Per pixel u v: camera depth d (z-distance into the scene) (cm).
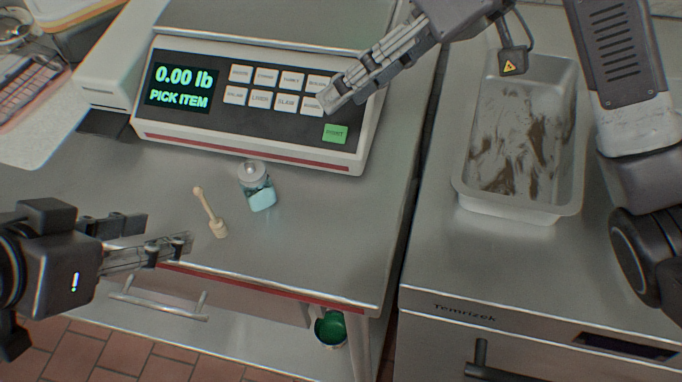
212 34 74.9
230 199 73.3
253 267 66.8
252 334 128.4
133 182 76.2
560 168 75.7
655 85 40.3
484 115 83.7
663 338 62.0
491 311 67.7
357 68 48.9
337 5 76.5
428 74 84.9
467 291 67.2
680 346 61.8
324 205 71.6
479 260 69.6
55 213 40.4
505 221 72.7
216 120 73.9
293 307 72.1
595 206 73.1
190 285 76.2
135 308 134.5
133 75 75.9
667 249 41.8
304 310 73.6
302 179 74.4
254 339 127.7
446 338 81.0
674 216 42.6
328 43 71.7
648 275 42.5
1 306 37.0
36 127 83.8
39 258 37.4
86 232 51.4
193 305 133.9
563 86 85.2
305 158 72.3
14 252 37.4
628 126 42.4
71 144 81.5
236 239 69.4
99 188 76.0
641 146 42.1
